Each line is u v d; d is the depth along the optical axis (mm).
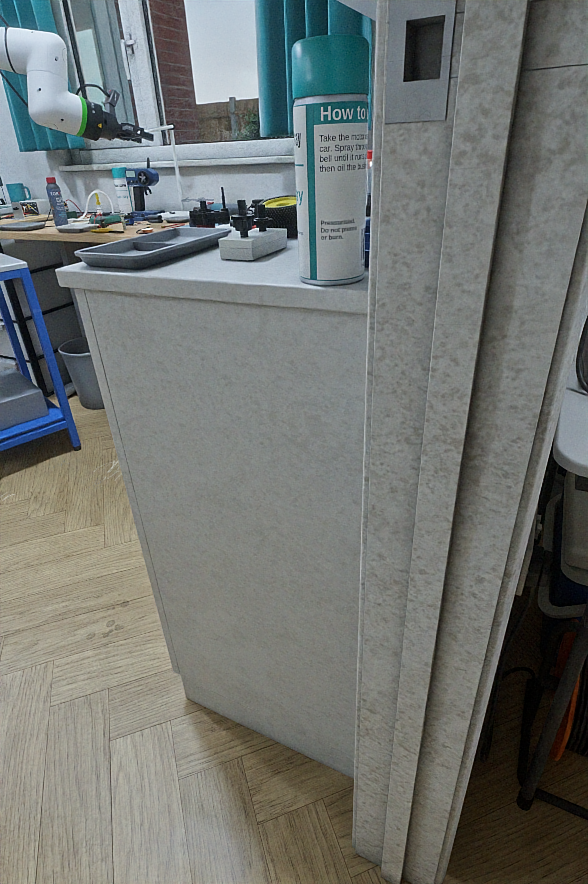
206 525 738
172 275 552
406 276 344
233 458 647
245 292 512
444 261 318
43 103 1398
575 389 623
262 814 854
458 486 396
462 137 283
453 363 346
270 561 712
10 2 1979
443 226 320
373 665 558
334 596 687
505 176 293
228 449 644
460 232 306
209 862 800
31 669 1117
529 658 1083
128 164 2201
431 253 330
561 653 932
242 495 673
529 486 383
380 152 321
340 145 420
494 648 476
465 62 267
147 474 743
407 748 583
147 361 634
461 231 305
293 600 731
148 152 2220
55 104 1411
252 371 568
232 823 844
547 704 995
